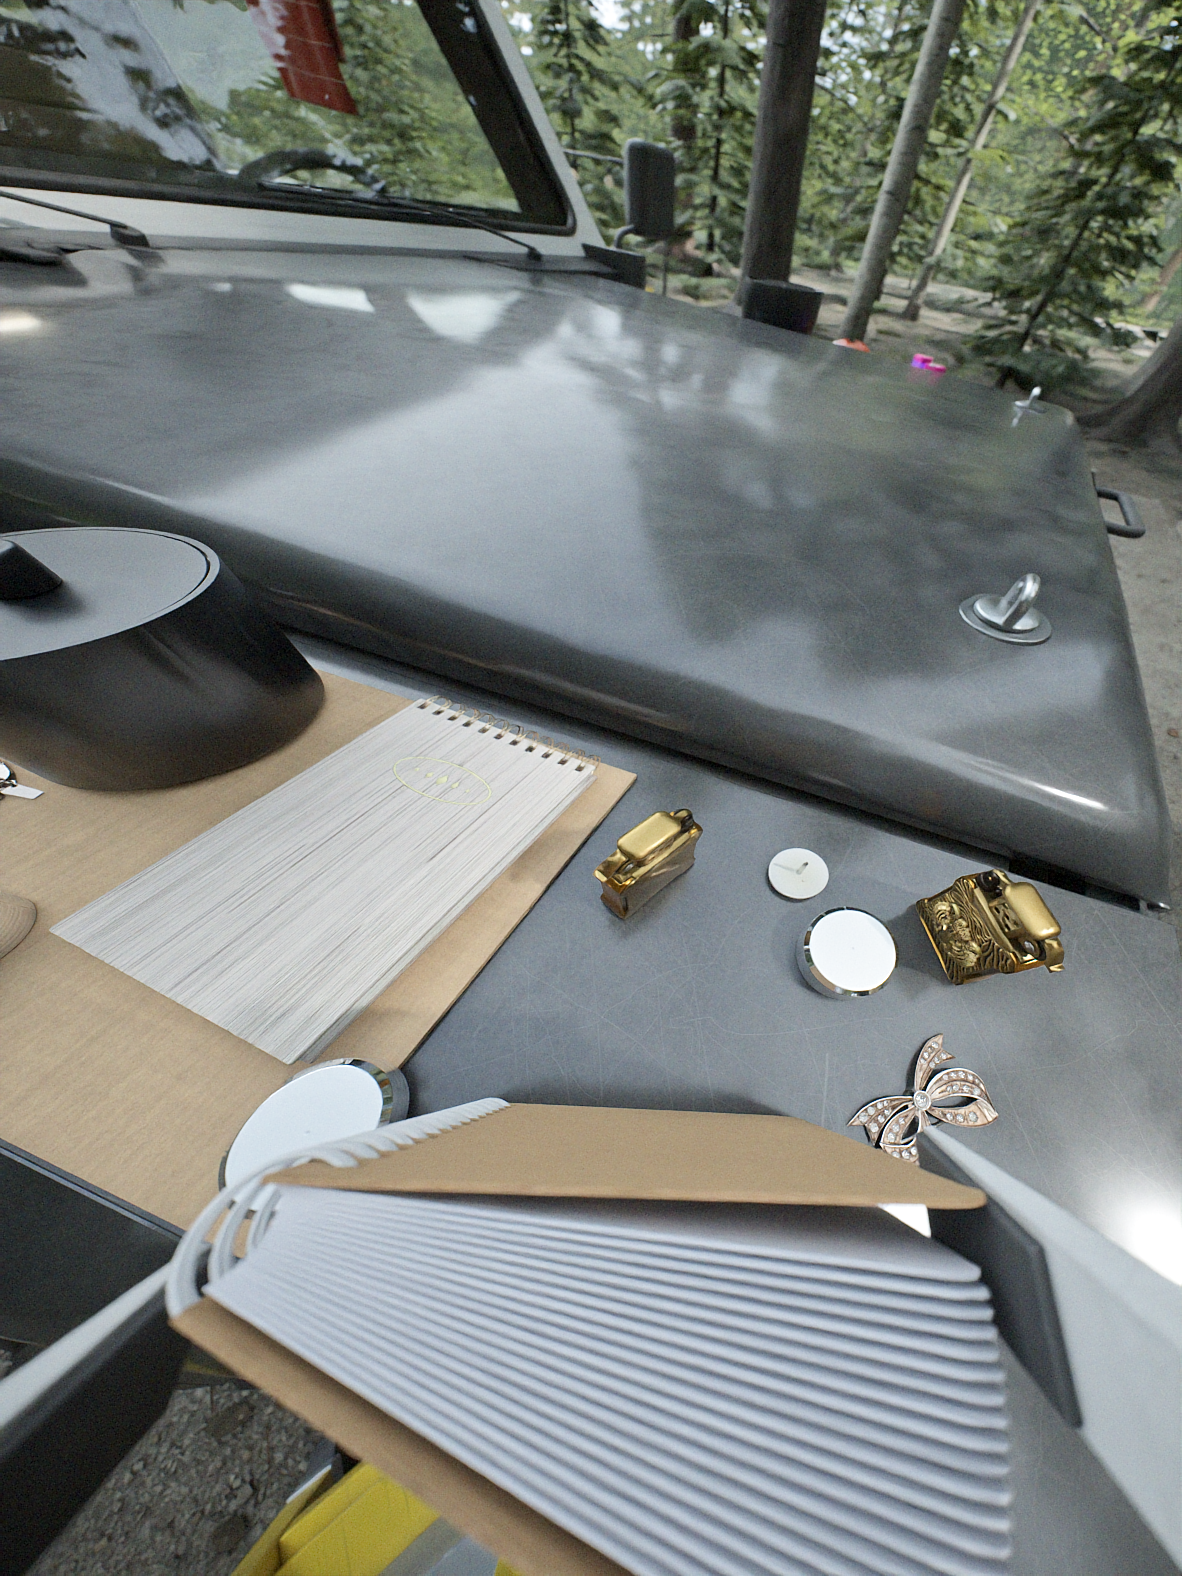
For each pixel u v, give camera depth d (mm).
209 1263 68
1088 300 4570
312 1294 57
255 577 274
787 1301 62
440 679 302
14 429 295
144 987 166
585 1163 79
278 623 318
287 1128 137
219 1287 57
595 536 326
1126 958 224
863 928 202
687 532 351
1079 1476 125
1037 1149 170
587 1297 60
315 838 197
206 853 188
